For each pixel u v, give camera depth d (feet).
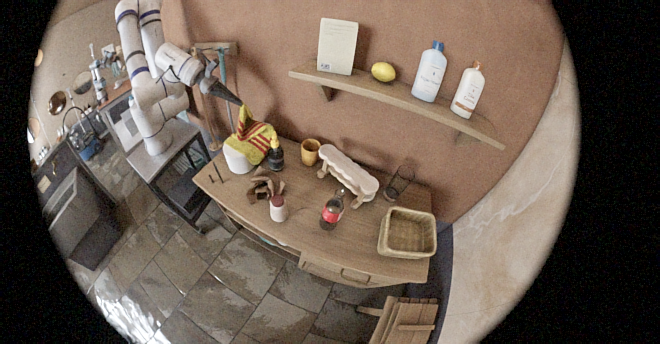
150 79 1.475
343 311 1.988
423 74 1.110
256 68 2.277
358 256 1.306
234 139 2.120
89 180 1.815
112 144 4.826
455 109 1.088
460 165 1.586
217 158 2.255
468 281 0.832
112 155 4.313
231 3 1.835
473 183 1.562
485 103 1.099
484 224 1.225
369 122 1.966
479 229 1.284
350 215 1.709
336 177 2.156
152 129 2.033
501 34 0.652
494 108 1.043
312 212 1.737
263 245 3.060
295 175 2.152
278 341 1.337
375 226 1.577
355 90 1.295
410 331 0.721
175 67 1.446
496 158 1.215
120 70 5.989
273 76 2.228
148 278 1.622
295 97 2.257
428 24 1.100
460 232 1.721
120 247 1.812
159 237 2.697
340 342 1.311
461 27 0.920
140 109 1.386
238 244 3.205
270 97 2.450
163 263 2.172
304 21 1.645
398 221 1.588
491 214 1.169
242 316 1.739
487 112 1.120
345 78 1.401
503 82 0.857
